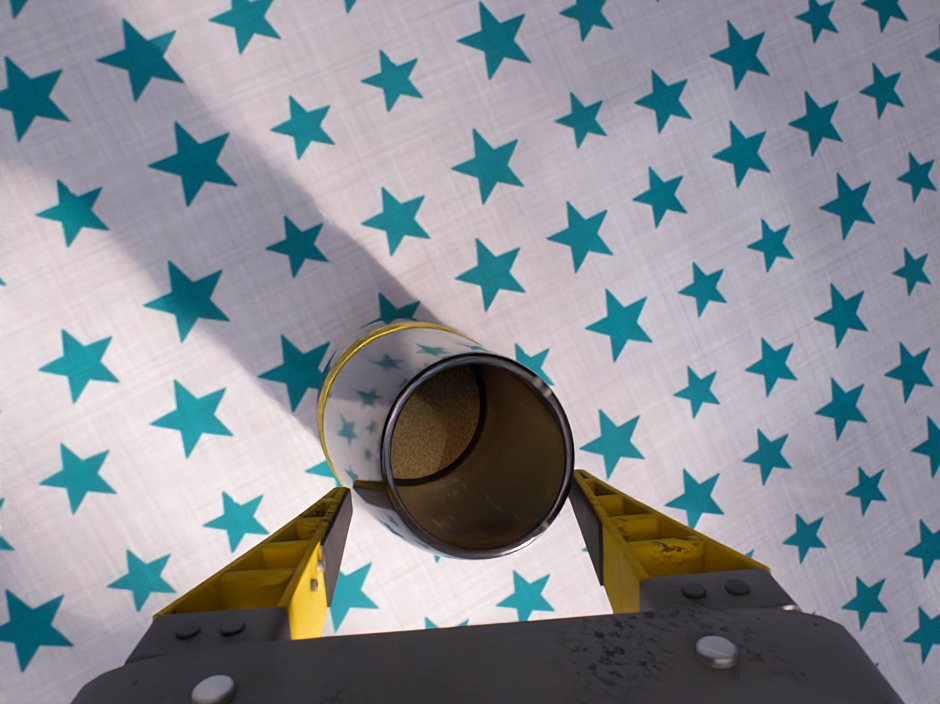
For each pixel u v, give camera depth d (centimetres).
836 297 36.7
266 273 30.0
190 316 29.4
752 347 35.6
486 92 32.0
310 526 17.0
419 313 31.6
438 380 30.4
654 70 33.8
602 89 33.2
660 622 10.1
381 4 30.7
